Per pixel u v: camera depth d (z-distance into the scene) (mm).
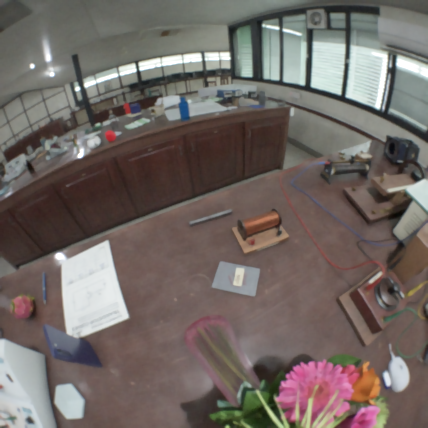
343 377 119
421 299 274
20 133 5551
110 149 1351
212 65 8151
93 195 1492
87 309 395
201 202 689
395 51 781
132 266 504
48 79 4120
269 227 553
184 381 276
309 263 461
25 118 5334
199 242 555
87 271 488
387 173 755
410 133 1119
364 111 1574
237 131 1763
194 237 571
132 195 1690
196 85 8587
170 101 2047
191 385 269
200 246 544
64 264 507
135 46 4850
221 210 649
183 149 1643
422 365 135
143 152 1492
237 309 396
